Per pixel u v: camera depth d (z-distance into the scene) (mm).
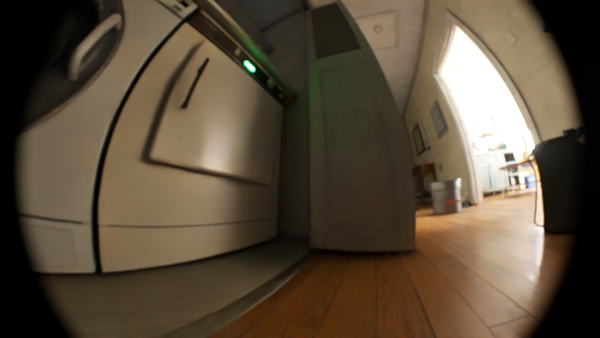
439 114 1550
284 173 763
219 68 338
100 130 110
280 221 714
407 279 211
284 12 1246
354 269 309
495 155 1235
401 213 375
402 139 417
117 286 85
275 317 150
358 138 487
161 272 187
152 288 130
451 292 119
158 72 203
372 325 118
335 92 567
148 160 205
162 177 233
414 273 225
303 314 160
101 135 113
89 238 76
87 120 83
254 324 130
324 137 546
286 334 117
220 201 372
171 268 218
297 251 470
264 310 164
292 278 280
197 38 277
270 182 545
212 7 267
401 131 422
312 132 571
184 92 251
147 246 176
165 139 219
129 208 159
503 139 1303
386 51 1694
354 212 442
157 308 96
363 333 108
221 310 143
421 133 2449
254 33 957
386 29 1309
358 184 456
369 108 490
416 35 1234
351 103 525
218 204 364
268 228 554
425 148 2359
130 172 169
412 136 3046
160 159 211
